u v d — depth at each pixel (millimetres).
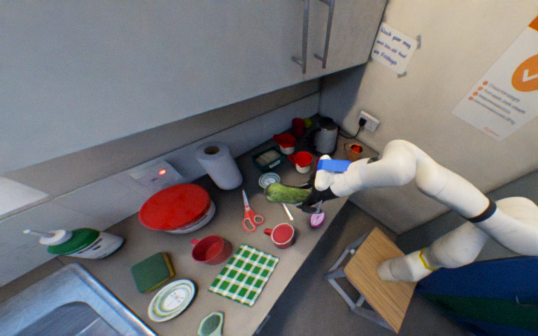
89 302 427
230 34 276
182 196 561
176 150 564
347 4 474
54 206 402
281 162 864
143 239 533
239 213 670
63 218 426
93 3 164
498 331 1101
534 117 675
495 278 764
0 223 351
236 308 507
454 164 978
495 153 832
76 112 192
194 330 456
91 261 471
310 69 498
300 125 1063
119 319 427
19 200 368
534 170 788
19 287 409
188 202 556
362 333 1217
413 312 1408
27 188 383
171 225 505
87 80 186
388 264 742
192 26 232
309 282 1298
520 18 543
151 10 196
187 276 515
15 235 376
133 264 493
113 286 457
